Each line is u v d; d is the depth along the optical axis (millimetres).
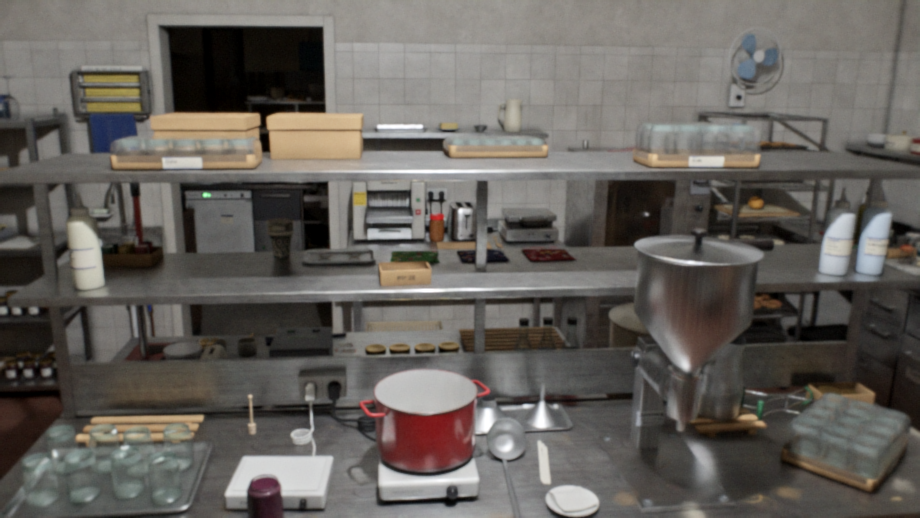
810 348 2220
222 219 6266
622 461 1821
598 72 4389
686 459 1831
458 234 4148
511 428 1899
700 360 1578
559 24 4300
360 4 4164
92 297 1755
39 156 4191
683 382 1617
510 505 1651
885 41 4517
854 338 2227
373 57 4240
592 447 1913
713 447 1916
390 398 1816
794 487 1728
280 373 2072
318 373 2062
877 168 1905
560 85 4386
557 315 4108
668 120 4503
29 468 1778
